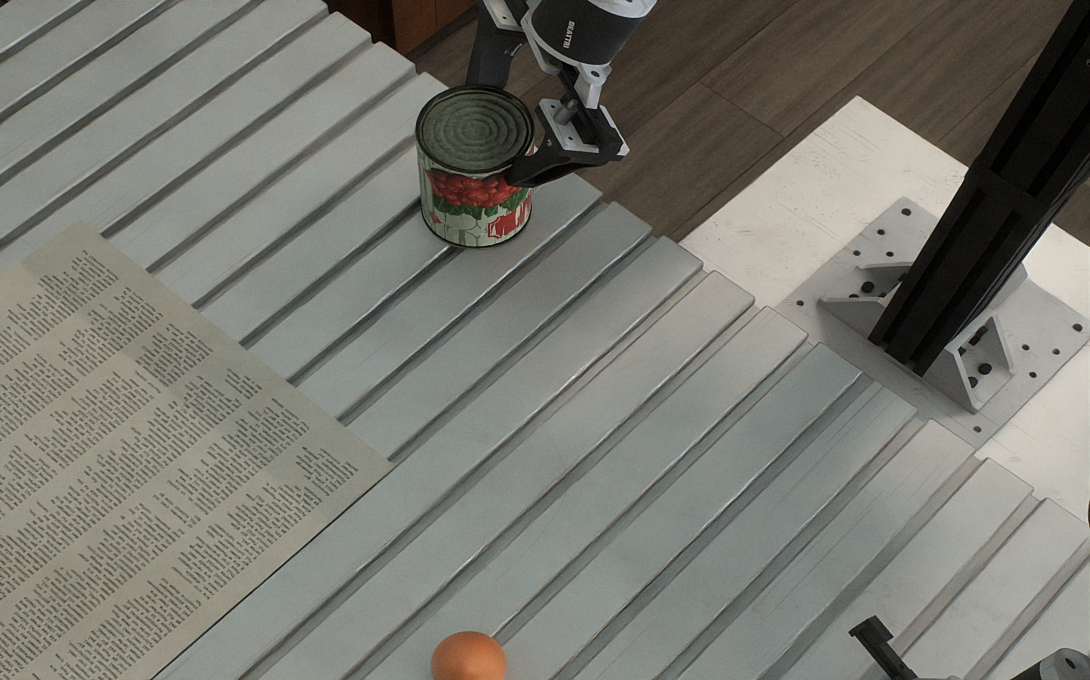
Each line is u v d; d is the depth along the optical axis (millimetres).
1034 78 918
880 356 1305
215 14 1103
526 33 891
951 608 908
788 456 965
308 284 1001
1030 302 1334
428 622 895
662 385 976
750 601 908
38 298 989
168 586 901
